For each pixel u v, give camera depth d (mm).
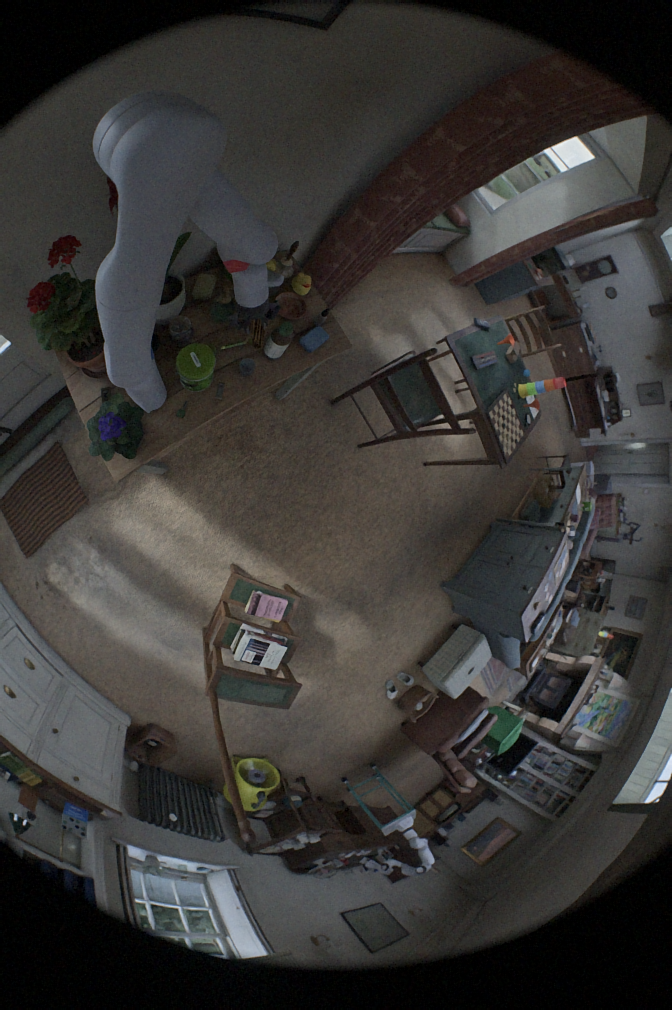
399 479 2015
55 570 980
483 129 206
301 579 1685
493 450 1496
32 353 411
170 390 670
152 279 200
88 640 1041
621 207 556
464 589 2072
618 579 4474
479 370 1374
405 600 2085
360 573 1882
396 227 739
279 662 1109
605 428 3153
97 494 1131
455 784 1330
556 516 2102
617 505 3773
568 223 1037
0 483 790
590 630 3665
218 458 1450
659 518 3184
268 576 1588
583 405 3497
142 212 104
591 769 1482
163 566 1307
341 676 1836
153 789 773
